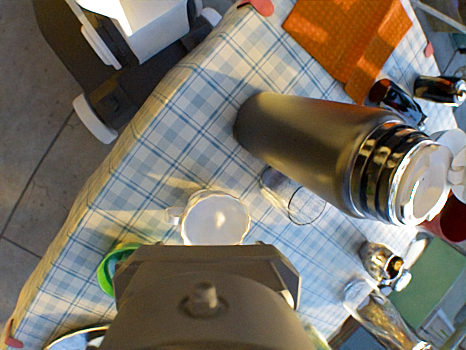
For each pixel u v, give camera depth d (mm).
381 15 400
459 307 4031
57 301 374
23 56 774
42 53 799
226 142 392
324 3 367
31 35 761
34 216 978
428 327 2500
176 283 90
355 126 187
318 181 218
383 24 413
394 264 567
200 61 340
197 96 354
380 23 399
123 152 346
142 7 312
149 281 126
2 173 873
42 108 865
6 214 925
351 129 188
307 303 605
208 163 393
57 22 663
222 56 347
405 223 170
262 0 335
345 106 218
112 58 377
